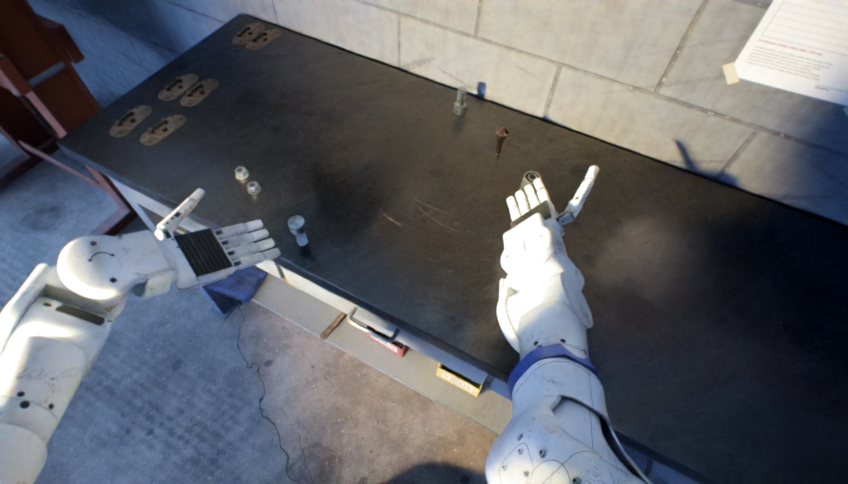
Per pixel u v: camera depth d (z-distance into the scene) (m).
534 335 0.501
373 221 0.897
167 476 1.424
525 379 0.457
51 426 0.446
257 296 1.535
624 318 0.791
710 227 0.907
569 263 0.615
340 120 1.060
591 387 0.436
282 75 1.149
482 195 0.941
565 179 0.971
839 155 0.840
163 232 0.653
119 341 1.667
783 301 0.817
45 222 1.959
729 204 0.942
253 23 1.274
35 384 0.441
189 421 1.517
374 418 1.536
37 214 1.982
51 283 0.508
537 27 0.936
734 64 0.812
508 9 0.938
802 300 0.819
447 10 1.006
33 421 0.426
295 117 1.062
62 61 1.491
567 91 1.010
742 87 0.835
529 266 0.588
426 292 0.811
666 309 0.803
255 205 0.913
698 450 0.673
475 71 1.088
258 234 0.751
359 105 1.091
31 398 0.433
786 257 0.871
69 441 1.474
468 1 0.967
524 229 0.652
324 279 0.822
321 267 0.835
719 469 0.660
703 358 0.754
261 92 1.110
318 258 0.846
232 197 0.923
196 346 1.663
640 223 0.909
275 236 0.872
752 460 0.667
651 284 0.831
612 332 0.776
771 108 0.837
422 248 0.864
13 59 1.375
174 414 1.528
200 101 1.084
